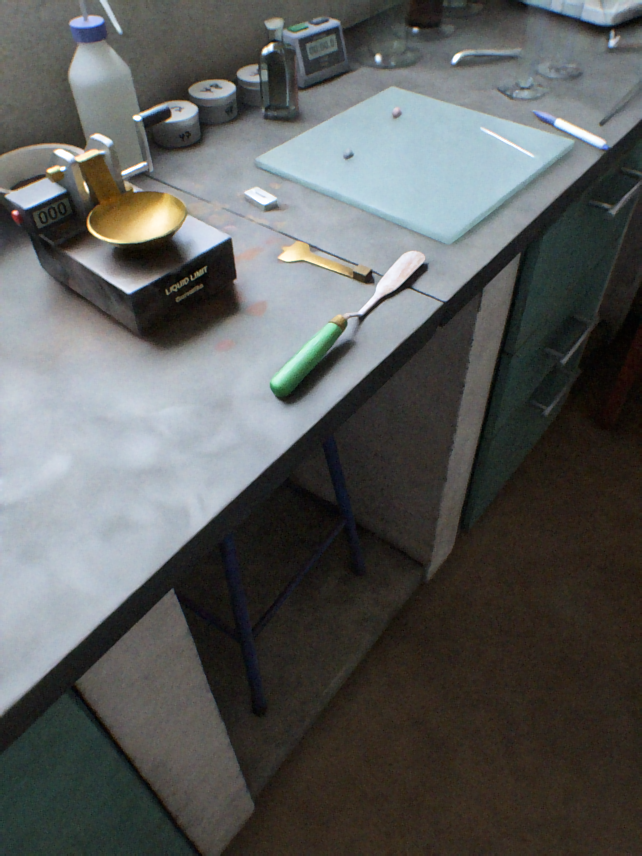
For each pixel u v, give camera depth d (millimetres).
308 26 1020
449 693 1254
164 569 479
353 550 1271
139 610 477
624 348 1895
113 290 613
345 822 1114
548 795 1135
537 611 1361
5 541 491
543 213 790
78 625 445
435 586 1404
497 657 1298
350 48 1157
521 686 1260
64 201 640
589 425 1701
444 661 1295
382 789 1146
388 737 1203
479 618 1354
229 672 1217
